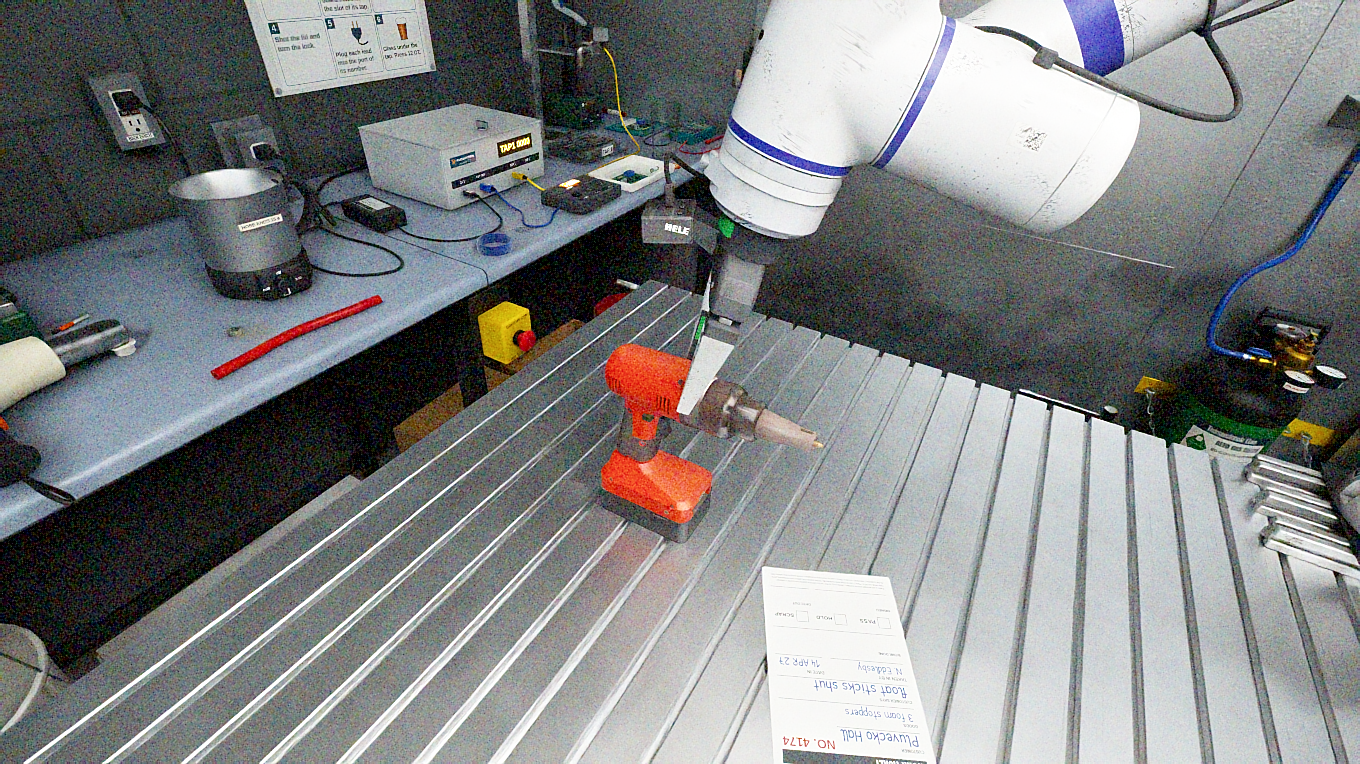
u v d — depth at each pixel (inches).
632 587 26.19
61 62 39.16
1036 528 29.51
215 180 37.62
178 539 53.90
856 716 21.78
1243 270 55.69
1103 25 17.93
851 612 25.14
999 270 62.70
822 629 24.46
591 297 97.04
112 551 49.61
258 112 49.82
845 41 14.87
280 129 51.68
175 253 42.20
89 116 41.16
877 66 15.08
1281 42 45.11
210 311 36.42
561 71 77.94
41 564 45.70
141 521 50.75
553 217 50.58
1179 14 17.55
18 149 38.81
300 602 24.36
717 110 73.10
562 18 75.05
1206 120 15.33
